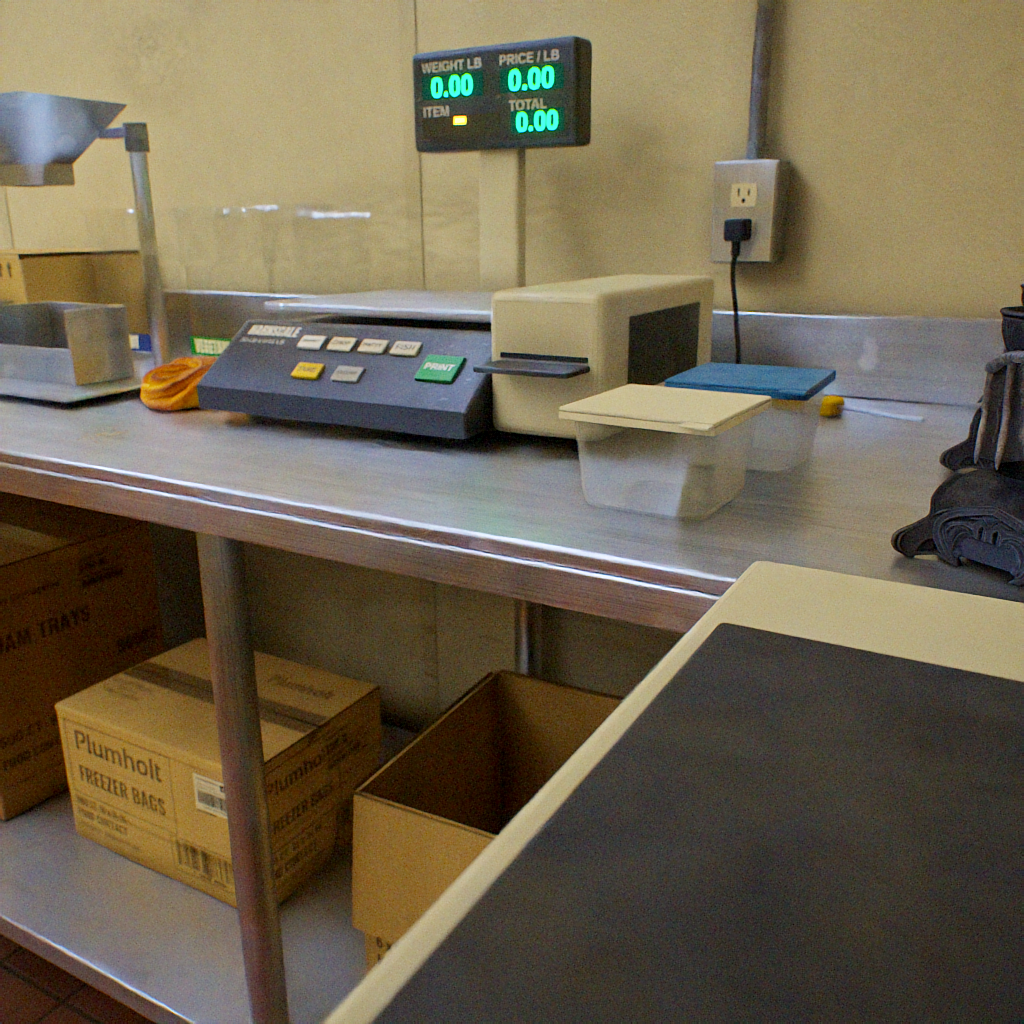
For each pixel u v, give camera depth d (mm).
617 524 684
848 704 286
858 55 1089
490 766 1316
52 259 1555
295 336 1054
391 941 1028
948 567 593
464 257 1418
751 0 1131
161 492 831
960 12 1030
